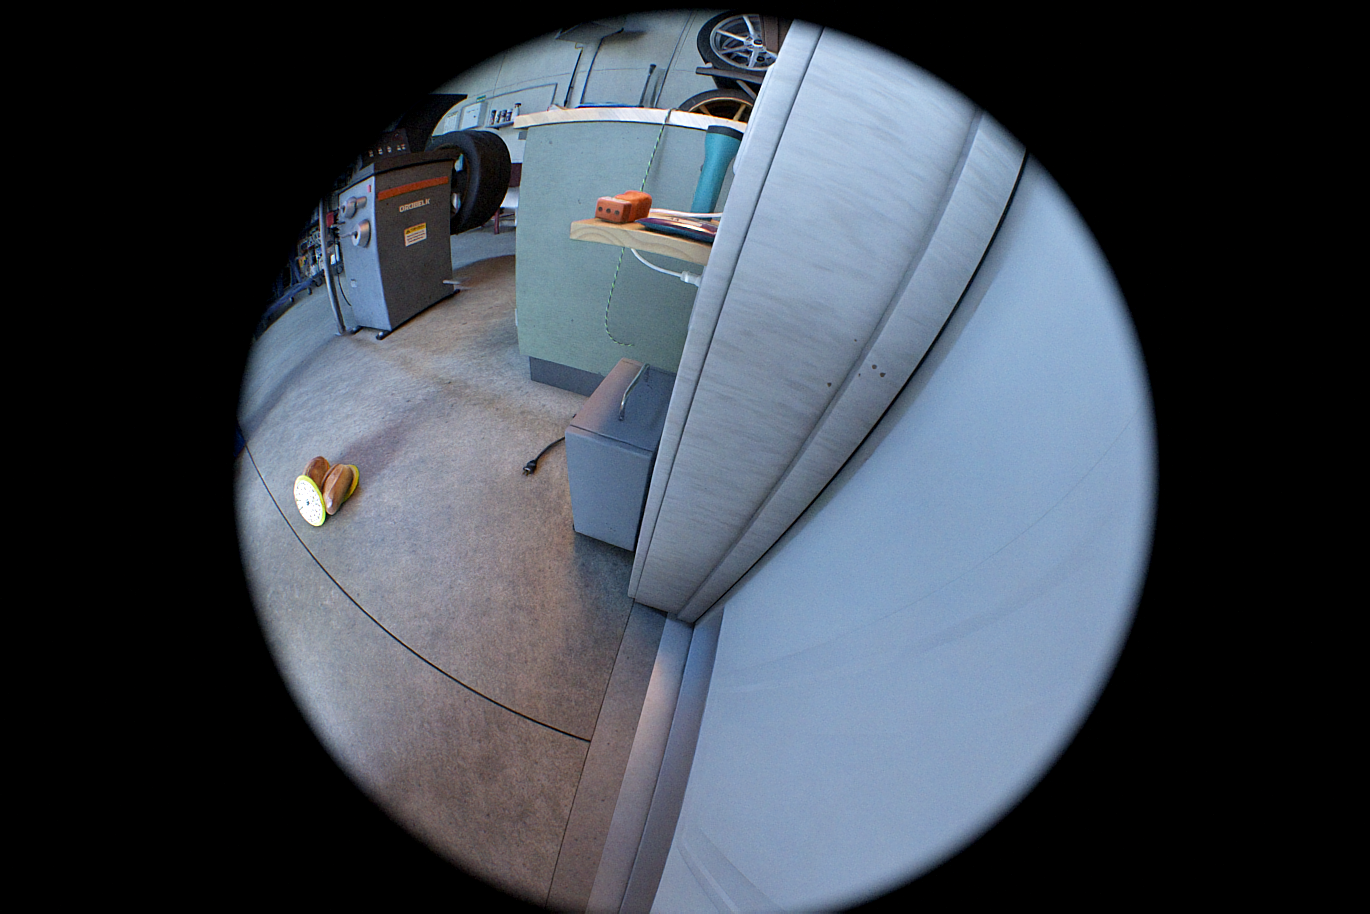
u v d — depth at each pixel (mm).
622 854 262
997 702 52
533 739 387
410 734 284
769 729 183
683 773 297
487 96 1263
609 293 722
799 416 230
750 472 284
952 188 82
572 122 377
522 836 235
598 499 551
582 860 233
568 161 459
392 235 677
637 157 454
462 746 322
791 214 131
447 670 408
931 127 61
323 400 641
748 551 360
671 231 228
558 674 486
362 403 706
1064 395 60
